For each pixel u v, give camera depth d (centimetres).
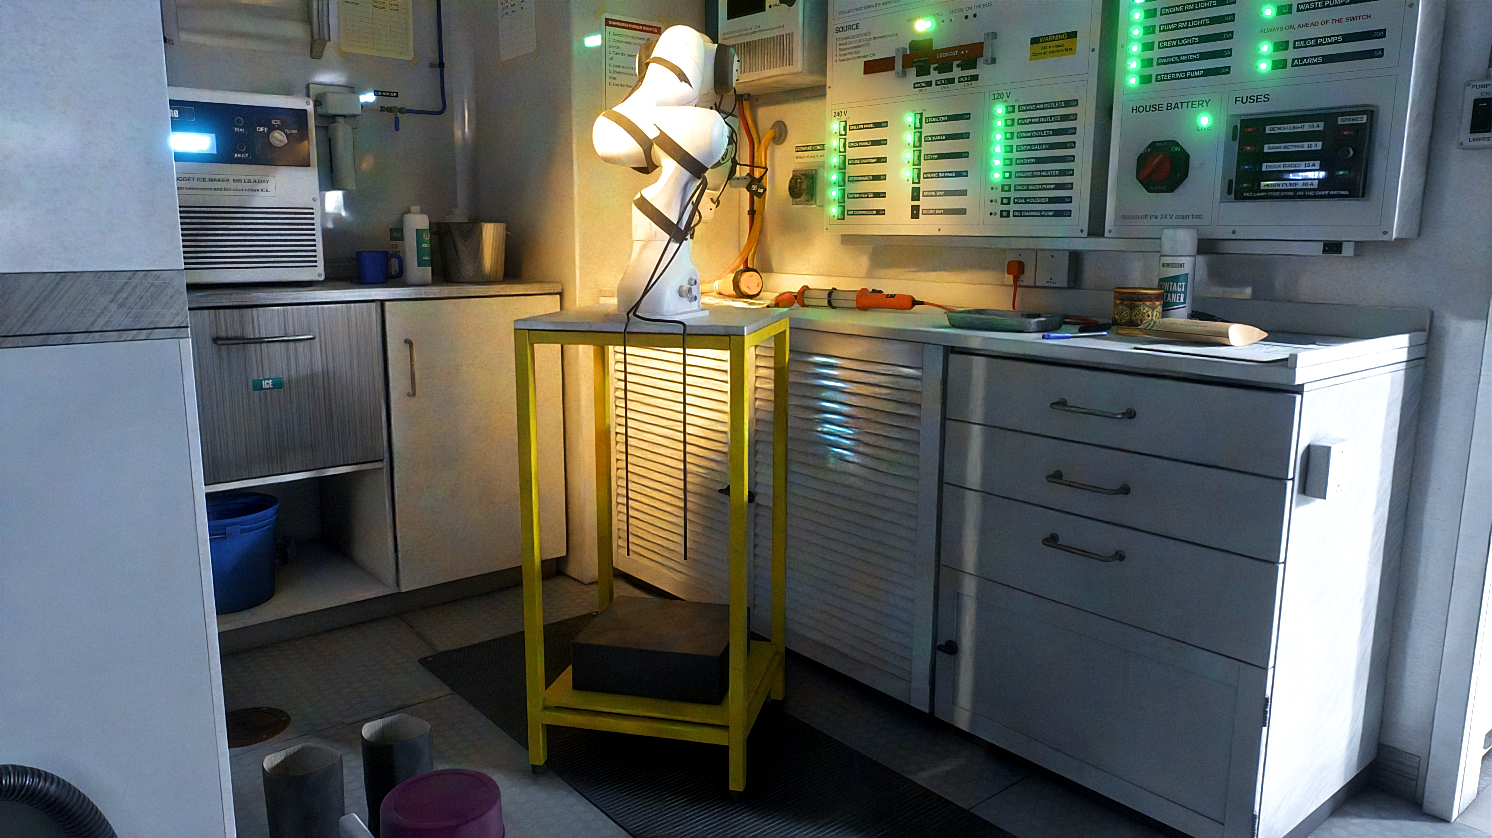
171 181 106.2
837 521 229.2
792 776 200.0
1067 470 181.3
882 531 219.4
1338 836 181.7
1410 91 169.1
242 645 257.9
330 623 271.5
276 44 290.5
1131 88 205.8
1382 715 195.8
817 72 273.3
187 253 242.8
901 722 222.6
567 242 291.8
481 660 252.5
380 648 260.0
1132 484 171.9
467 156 330.3
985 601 199.1
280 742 212.9
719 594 265.8
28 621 103.6
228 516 275.0
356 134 308.4
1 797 98.5
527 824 184.0
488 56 315.8
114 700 109.6
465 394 279.3
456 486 281.3
